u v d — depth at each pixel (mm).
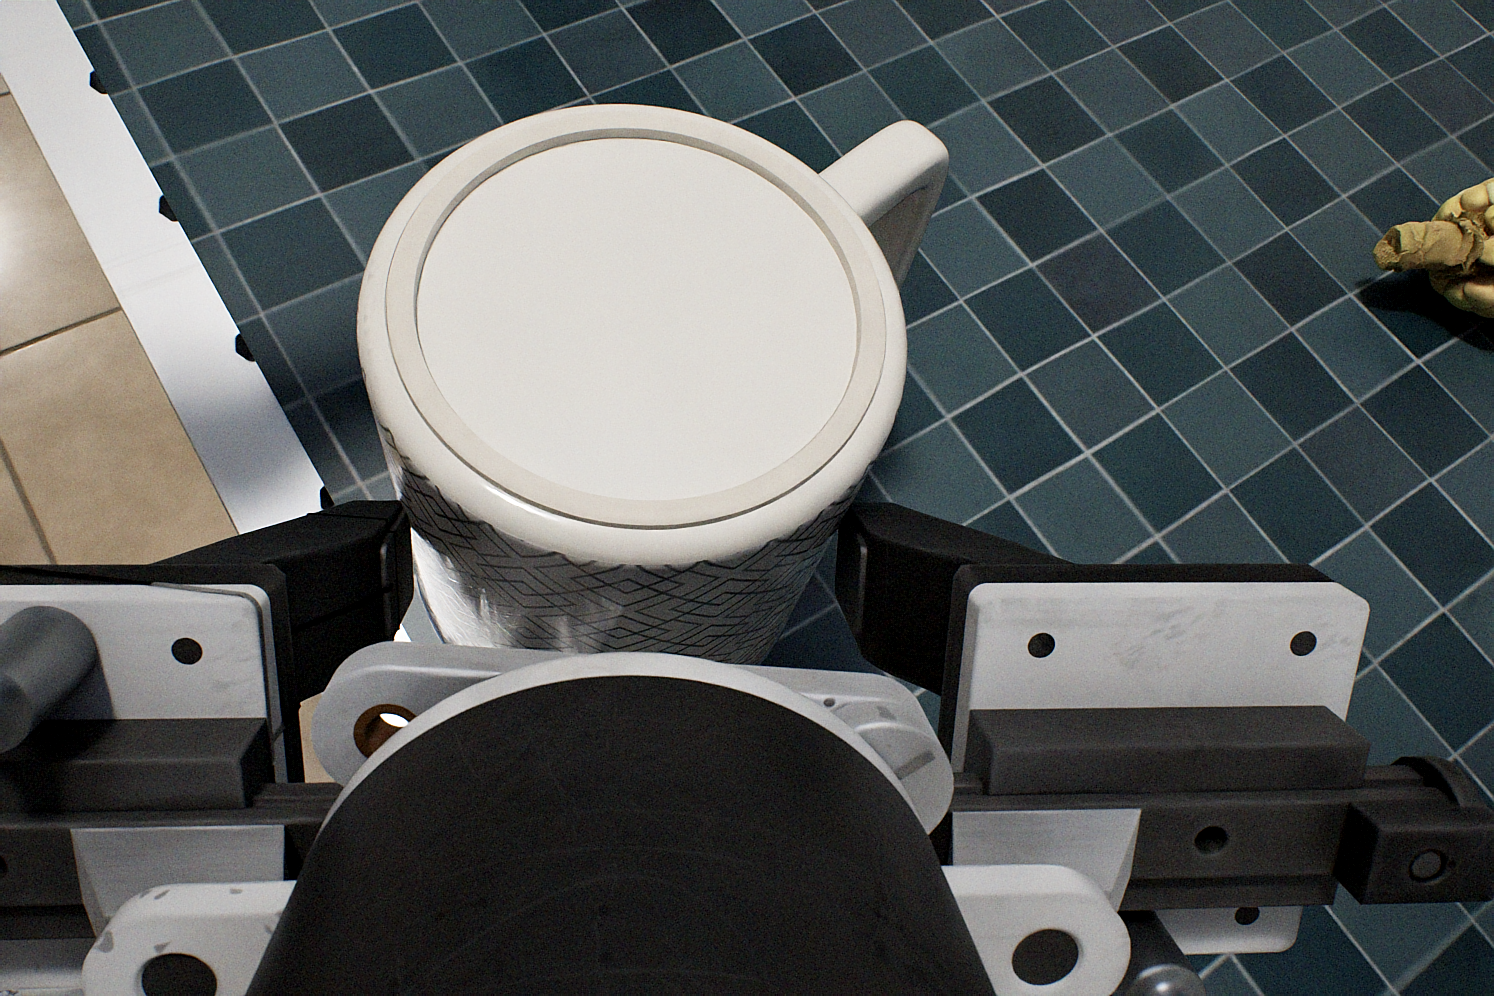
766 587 175
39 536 1043
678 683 84
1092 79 375
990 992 71
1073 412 314
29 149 1227
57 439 1086
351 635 163
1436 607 302
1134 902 117
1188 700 120
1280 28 399
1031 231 342
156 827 104
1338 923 261
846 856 70
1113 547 297
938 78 365
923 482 298
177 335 288
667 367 163
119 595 108
